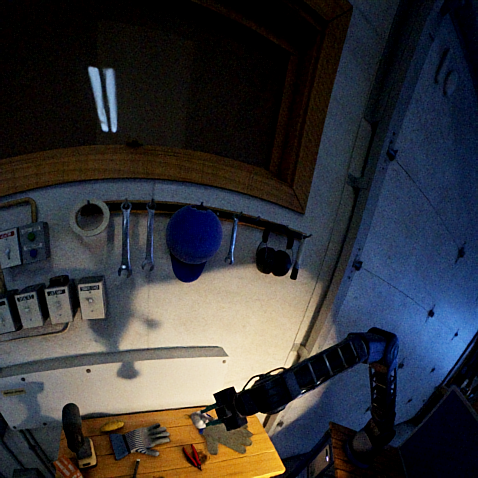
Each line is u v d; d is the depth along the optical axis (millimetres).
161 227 529
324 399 1351
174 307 749
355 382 1302
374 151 268
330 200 479
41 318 553
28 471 1207
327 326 841
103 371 780
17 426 851
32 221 384
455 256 561
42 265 511
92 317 603
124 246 505
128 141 317
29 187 309
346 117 222
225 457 853
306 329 945
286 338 965
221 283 713
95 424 899
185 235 484
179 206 473
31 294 488
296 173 400
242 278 711
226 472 806
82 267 561
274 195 467
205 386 964
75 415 638
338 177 401
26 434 1014
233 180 425
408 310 878
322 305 853
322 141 303
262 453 882
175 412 995
